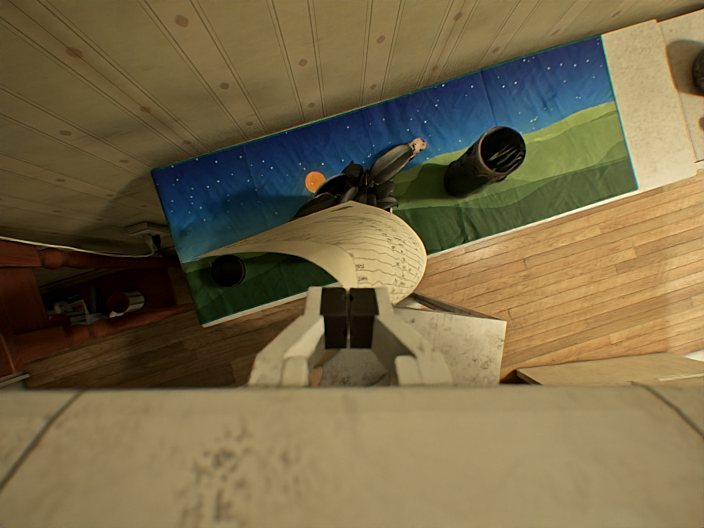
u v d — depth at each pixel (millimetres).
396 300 237
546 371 1319
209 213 556
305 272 562
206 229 556
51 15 268
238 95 448
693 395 58
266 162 556
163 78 375
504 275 1383
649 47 569
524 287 1387
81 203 631
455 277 1378
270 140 555
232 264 531
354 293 97
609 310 1399
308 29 368
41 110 366
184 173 553
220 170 554
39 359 1342
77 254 792
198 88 409
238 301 561
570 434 51
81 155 475
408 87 571
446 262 1375
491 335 595
